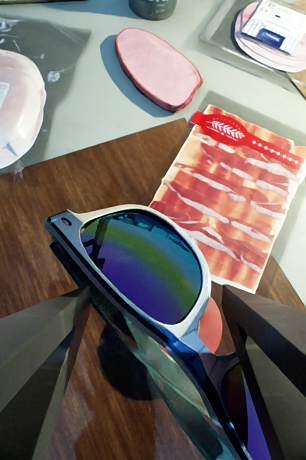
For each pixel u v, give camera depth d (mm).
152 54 512
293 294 403
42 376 112
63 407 332
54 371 114
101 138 461
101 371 348
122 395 341
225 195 443
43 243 393
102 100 487
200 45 553
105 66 513
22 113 439
